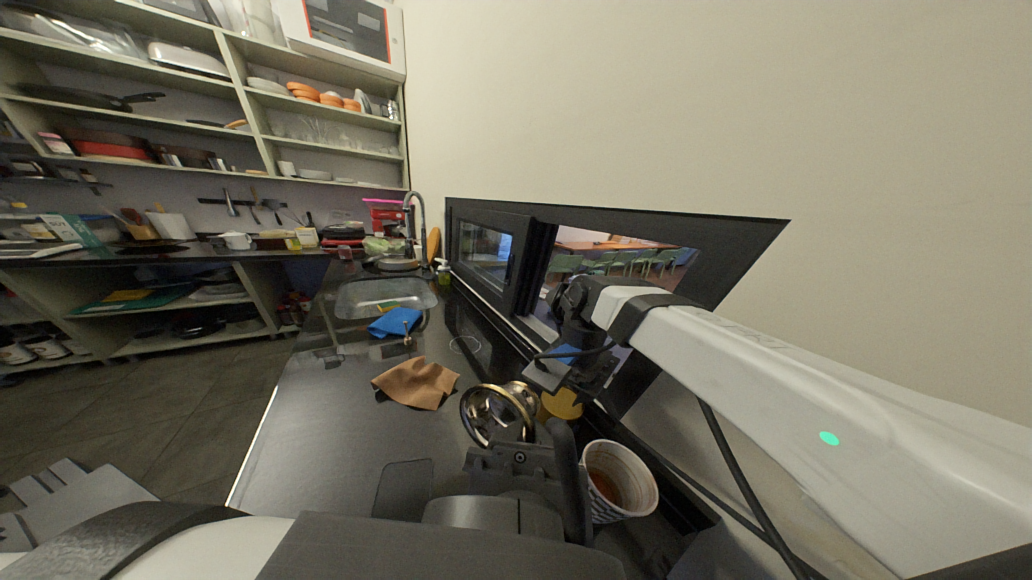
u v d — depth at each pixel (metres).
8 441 0.951
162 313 1.614
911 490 0.064
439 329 0.746
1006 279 0.145
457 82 0.785
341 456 0.368
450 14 0.748
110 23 1.082
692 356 0.135
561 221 0.482
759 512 0.125
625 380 0.410
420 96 1.191
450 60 0.805
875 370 0.190
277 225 1.794
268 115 1.467
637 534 0.307
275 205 1.712
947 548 0.058
